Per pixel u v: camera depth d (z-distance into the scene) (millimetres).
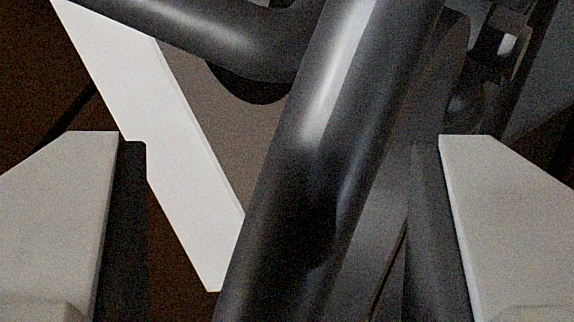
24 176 113
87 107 584
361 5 130
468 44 194
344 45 130
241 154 440
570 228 108
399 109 133
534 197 112
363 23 130
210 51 191
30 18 588
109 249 107
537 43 267
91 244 104
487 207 110
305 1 195
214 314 140
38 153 116
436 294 104
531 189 113
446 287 104
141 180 115
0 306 90
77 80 587
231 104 440
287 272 134
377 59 130
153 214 576
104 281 104
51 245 104
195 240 449
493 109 265
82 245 104
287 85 463
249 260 135
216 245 447
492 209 110
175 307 562
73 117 582
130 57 422
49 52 585
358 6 130
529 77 536
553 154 769
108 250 107
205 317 568
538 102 540
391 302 246
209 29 190
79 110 586
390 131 133
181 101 423
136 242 110
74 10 421
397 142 191
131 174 115
